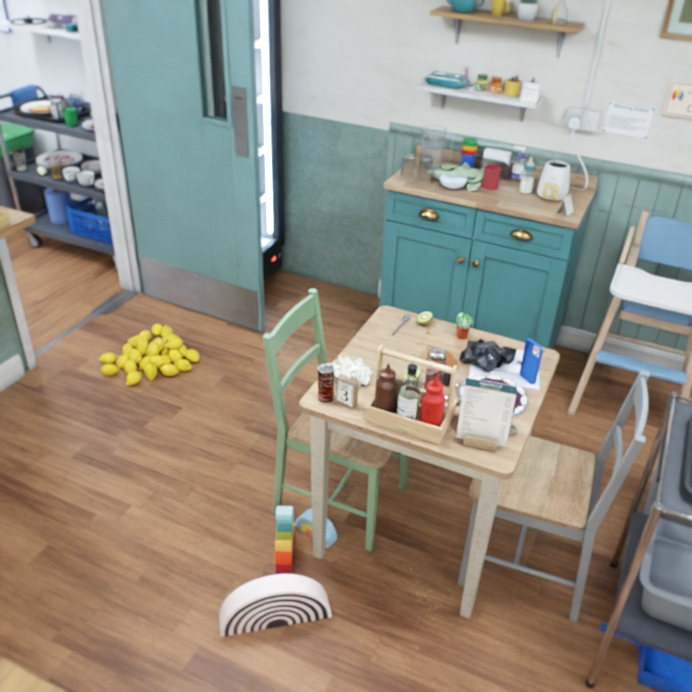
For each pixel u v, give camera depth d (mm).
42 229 4534
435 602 2598
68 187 4252
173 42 3319
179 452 3184
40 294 4234
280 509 2594
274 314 4156
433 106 3649
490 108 3535
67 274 4440
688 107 3157
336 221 4231
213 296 4007
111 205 4036
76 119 4117
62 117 4175
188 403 3465
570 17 3192
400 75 3640
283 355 3824
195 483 3033
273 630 2479
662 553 2432
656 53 3123
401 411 2183
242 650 2413
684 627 2192
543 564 2757
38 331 3917
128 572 2651
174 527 2834
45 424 3300
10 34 4552
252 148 3409
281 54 3831
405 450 2275
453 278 3584
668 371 3235
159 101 3519
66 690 2275
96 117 3767
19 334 3507
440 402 2119
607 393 3663
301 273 4531
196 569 2674
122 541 2767
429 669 2383
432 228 3495
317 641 2451
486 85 3407
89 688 2284
